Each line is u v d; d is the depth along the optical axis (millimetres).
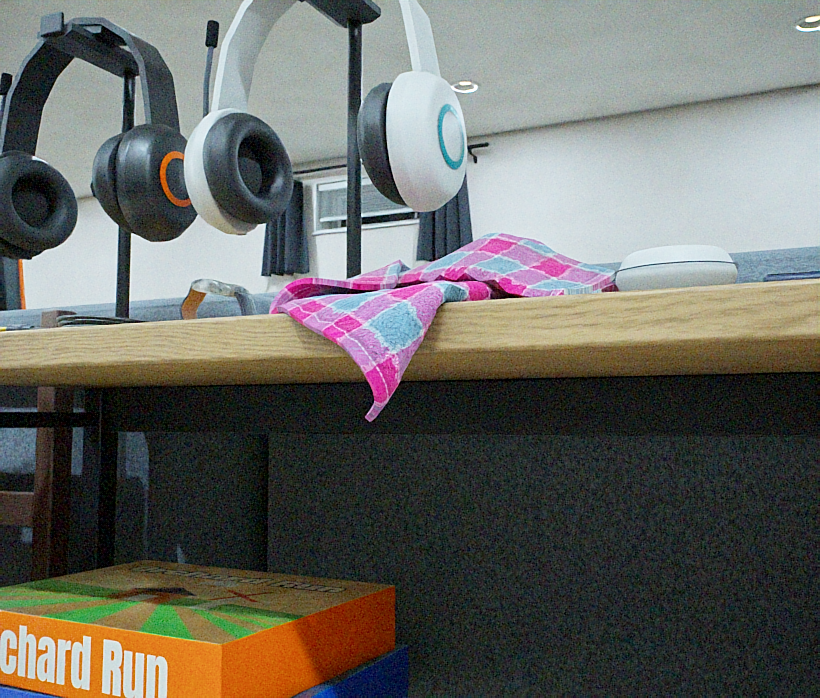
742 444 669
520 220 5052
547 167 5007
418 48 590
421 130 561
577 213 4905
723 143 4585
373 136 563
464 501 767
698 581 675
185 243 6153
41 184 779
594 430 661
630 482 703
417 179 570
